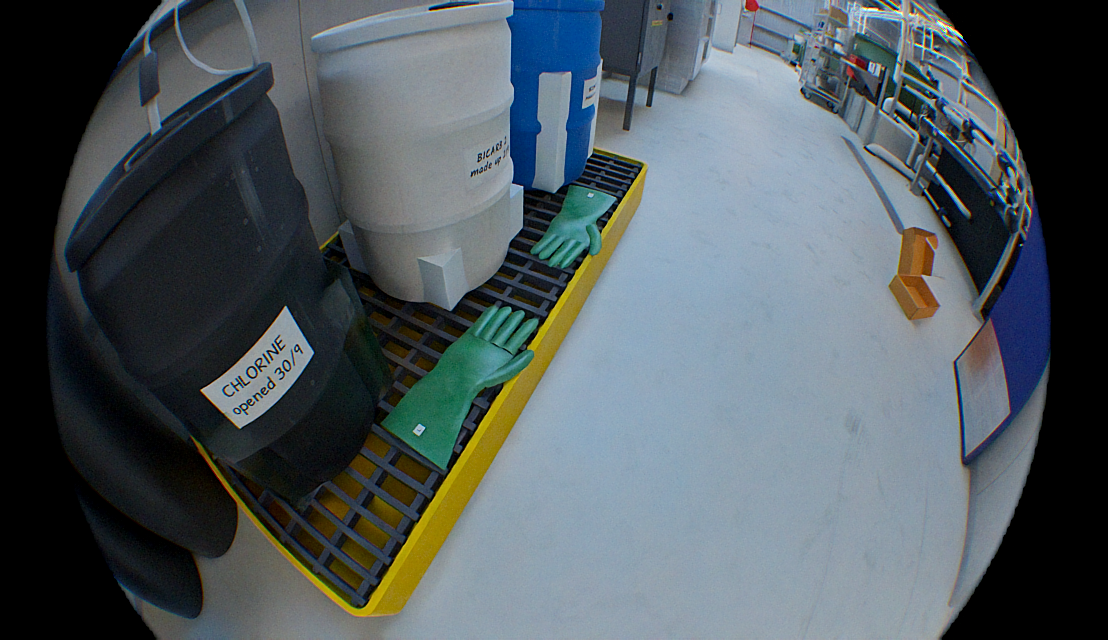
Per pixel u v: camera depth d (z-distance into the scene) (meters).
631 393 0.764
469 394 0.577
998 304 0.533
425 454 0.515
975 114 1.586
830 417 0.724
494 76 0.456
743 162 1.520
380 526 0.443
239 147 0.199
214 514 0.421
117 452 0.204
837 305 0.966
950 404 0.716
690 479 0.649
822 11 2.776
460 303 0.706
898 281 1.003
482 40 0.396
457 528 0.579
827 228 1.251
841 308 0.959
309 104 0.615
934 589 0.322
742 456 0.675
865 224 1.351
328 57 0.354
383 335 0.655
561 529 0.589
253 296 0.255
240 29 0.334
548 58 0.672
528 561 0.550
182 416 0.251
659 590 0.515
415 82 0.388
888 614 0.355
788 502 0.604
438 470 0.507
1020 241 0.611
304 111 0.613
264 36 0.400
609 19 1.206
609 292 0.934
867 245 1.228
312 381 0.365
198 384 0.233
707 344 0.849
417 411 0.558
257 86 0.194
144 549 0.226
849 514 0.564
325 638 0.396
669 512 0.609
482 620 0.475
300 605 0.427
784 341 0.865
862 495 0.587
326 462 0.433
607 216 0.912
